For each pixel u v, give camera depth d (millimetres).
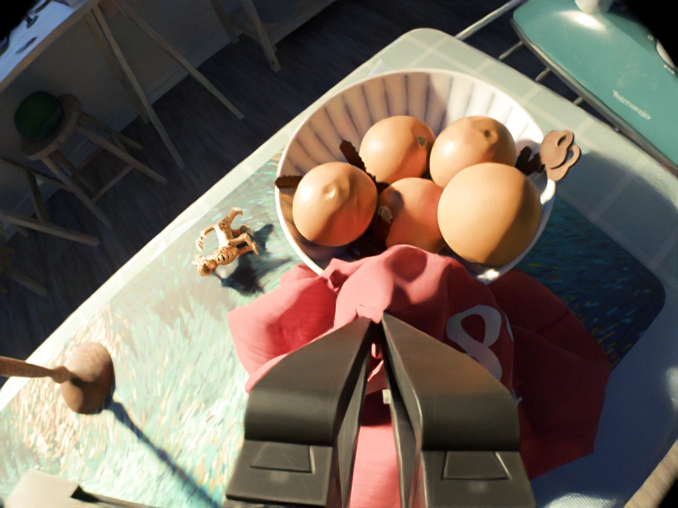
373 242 204
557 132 176
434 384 74
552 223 227
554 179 174
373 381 147
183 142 1559
